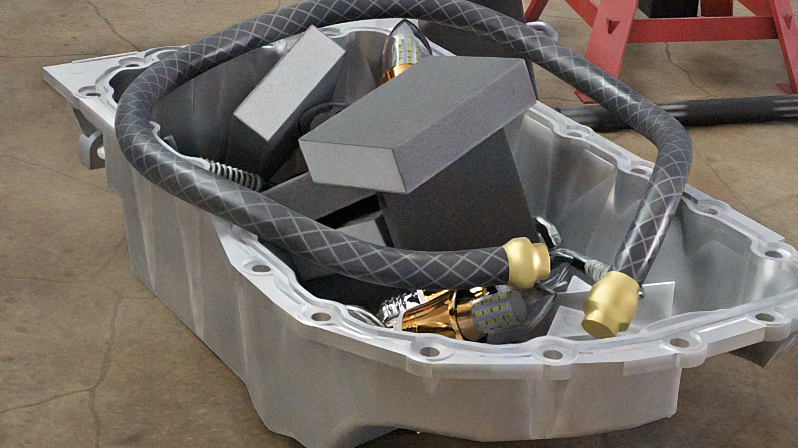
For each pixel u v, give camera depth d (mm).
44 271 960
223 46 961
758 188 1120
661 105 1200
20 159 1101
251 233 793
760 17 1272
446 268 769
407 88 854
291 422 776
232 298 834
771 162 1162
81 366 866
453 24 1002
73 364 868
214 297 855
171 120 996
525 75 843
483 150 853
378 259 763
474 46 1157
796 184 1129
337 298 938
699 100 1210
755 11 1335
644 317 844
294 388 762
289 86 923
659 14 1312
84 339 892
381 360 692
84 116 980
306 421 764
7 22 1345
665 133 875
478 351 693
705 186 1118
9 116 1167
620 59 1246
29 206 1037
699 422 848
